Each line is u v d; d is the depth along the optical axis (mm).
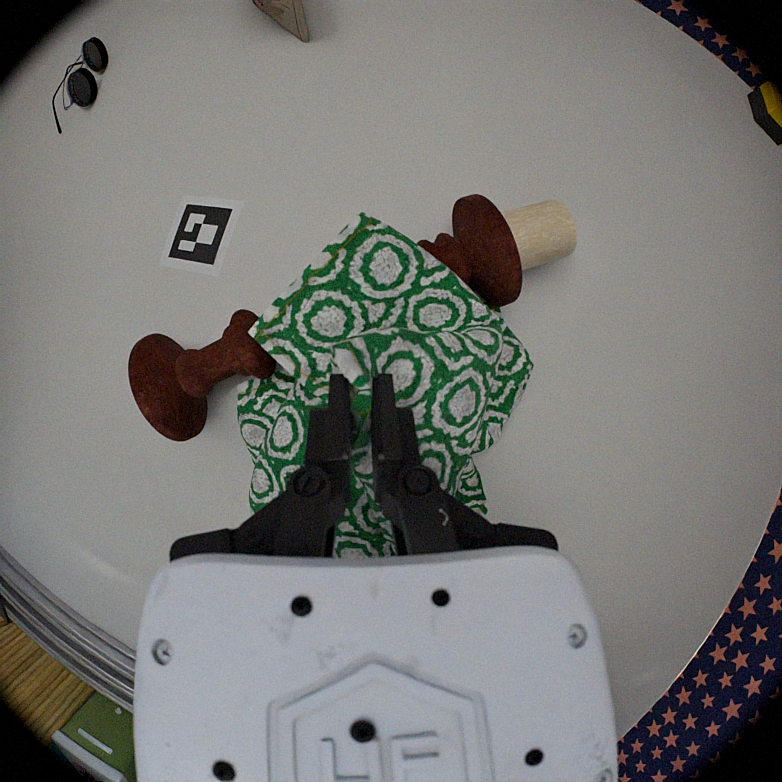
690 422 240
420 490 93
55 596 266
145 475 248
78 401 244
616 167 221
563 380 238
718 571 256
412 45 212
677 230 224
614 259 229
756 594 223
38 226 227
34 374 242
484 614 56
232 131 222
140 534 254
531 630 53
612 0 190
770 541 237
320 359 180
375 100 219
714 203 219
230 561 61
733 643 219
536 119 218
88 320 237
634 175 221
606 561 252
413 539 82
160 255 232
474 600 58
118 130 219
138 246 231
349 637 51
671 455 243
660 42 196
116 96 213
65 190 224
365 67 215
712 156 213
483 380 165
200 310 236
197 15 202
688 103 207
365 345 130
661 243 226
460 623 54
